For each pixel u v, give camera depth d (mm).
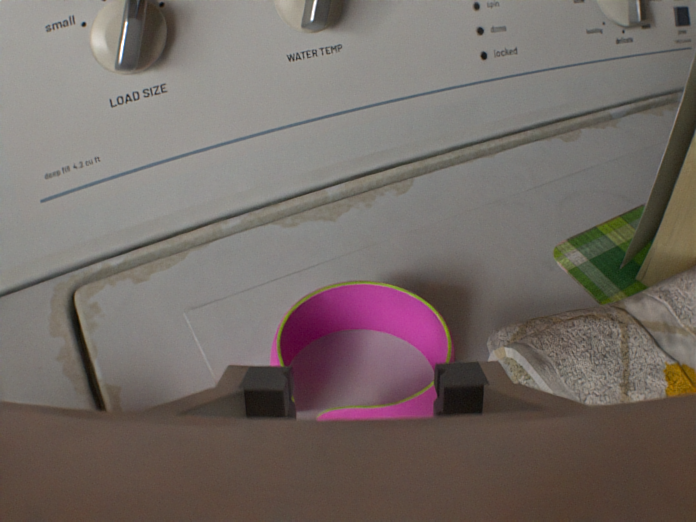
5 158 268
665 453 67
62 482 63
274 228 331
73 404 241
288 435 79
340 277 304
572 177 381
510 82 407
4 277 281
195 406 107
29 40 257
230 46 311
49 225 289
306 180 352
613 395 215
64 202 290
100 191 298
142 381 252
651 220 307
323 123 349
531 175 381
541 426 79
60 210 289
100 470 67
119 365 257
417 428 80
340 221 338
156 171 310
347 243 325
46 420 80
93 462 69
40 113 271
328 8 306
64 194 288
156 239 319
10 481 62
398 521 59
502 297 299
